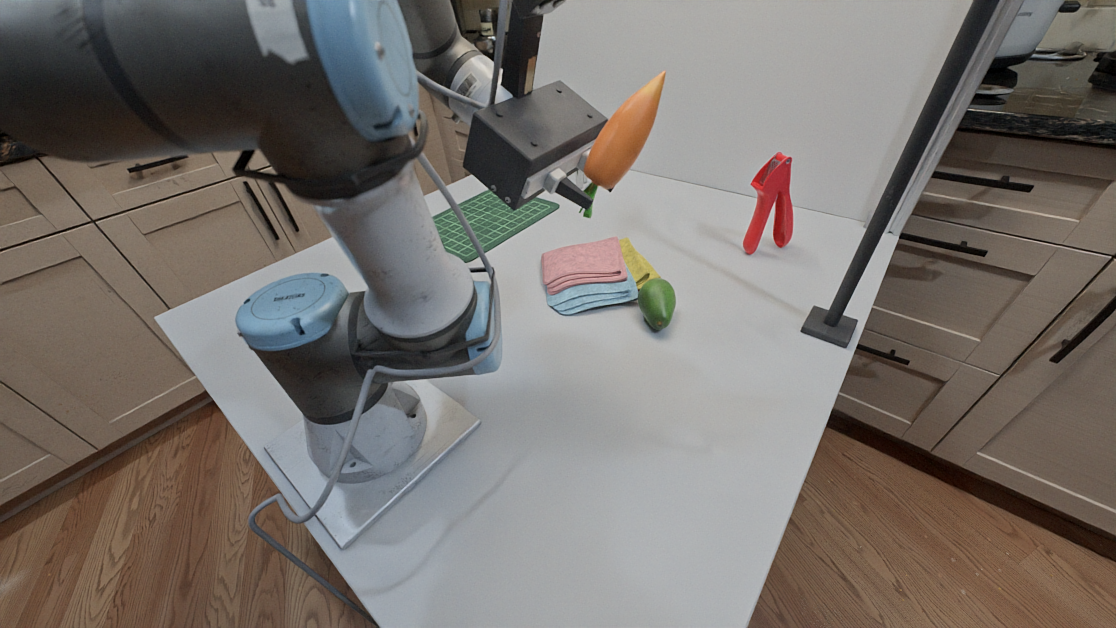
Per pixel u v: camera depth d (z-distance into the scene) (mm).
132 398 1258
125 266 1129
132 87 169
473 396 542
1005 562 977
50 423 1134
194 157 1159
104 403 1212
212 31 161
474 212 950
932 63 647
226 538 1129
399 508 433
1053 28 965
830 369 540
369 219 242
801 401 505
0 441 1079
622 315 647
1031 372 845
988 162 725
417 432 474
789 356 562
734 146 899
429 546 403
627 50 933
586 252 716
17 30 159
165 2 160
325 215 240
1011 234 760
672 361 568
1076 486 909
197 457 1332
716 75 847
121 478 1290
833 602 938
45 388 1100
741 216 866
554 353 593
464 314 339
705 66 851
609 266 679
